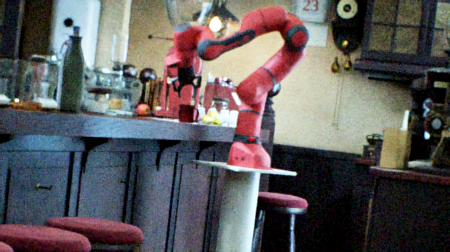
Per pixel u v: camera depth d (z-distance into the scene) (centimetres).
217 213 603.5
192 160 501.6
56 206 413.3
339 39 758.9
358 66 722.9
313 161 773.1
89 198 440.6
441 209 401.9
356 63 724.7
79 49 393.4
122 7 703.6
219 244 500.0
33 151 390.7
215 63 791.2
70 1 700.1
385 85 753.0
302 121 774.0
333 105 765.9
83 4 697.3
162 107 547.1
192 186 557.3
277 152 781.0
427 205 403.4
